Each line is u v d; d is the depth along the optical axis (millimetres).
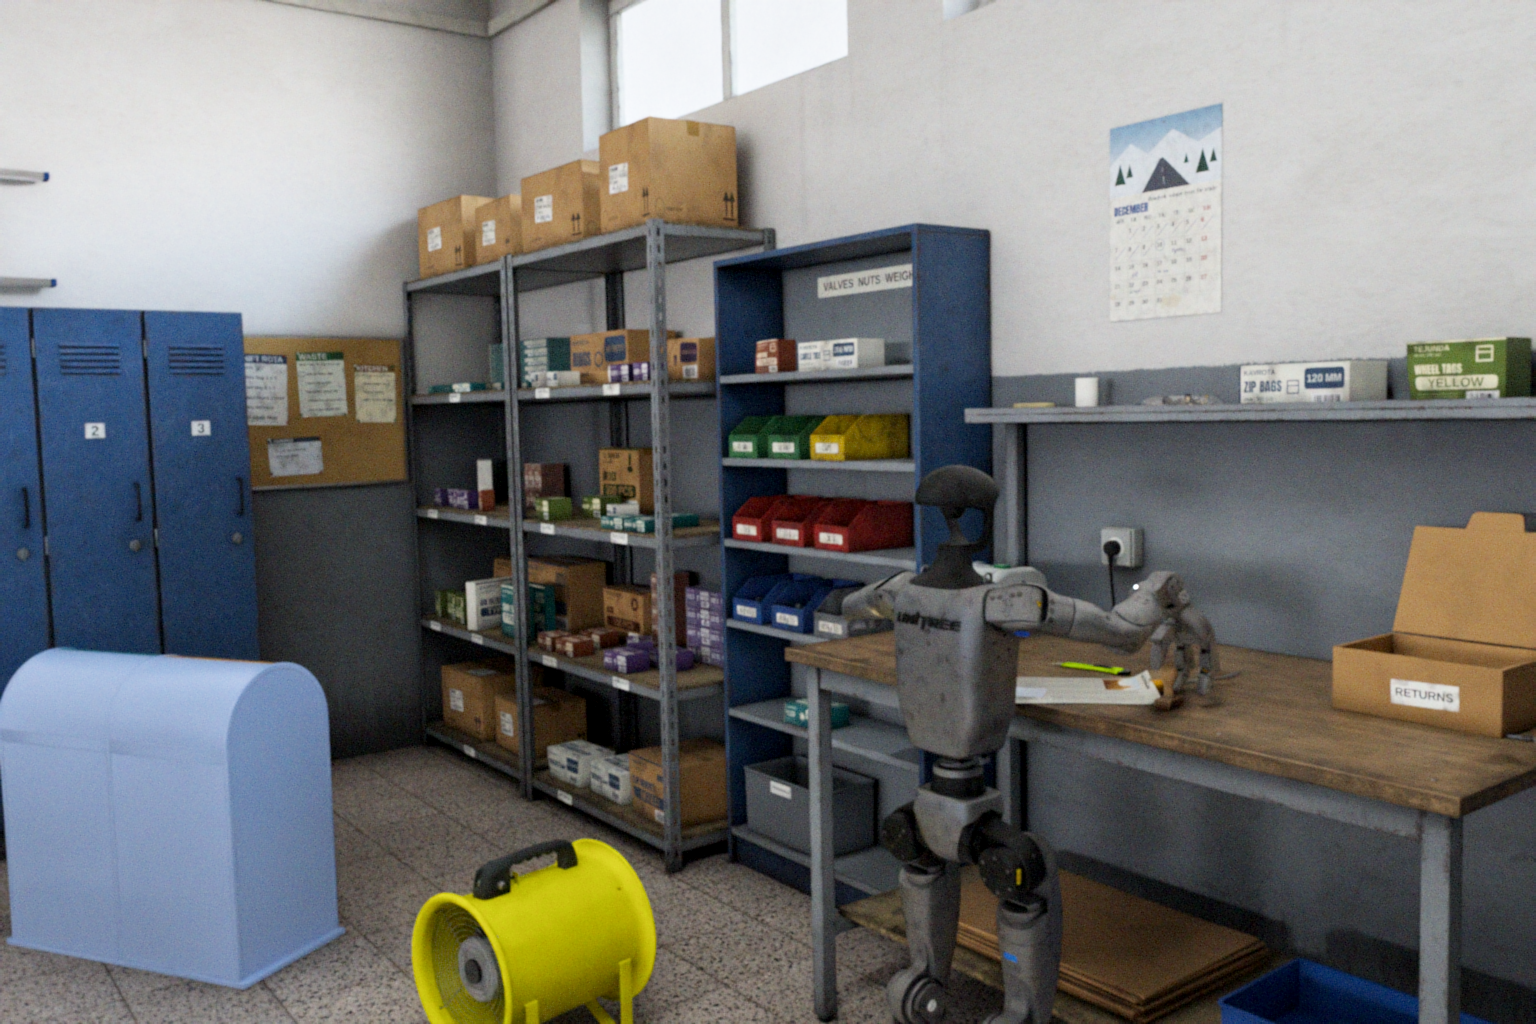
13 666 4196
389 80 5366
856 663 2731
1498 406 2187
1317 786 1942
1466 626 2256
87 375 4283
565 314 5243
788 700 4072
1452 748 1971
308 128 5178
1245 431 2787
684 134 3963
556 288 5291
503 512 4999
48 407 4220
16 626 4195
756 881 3877
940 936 2310
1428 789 1769
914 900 2303
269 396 5116
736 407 3954
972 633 2075
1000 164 3302
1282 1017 2424
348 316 5310
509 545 5768
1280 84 2671
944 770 2169
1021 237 3261
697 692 3983
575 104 5064
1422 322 2468
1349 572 2618
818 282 3891
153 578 4434
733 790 4018
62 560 4265
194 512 4503
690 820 4089
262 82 5065
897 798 3754
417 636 5555
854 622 2438
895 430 3575
